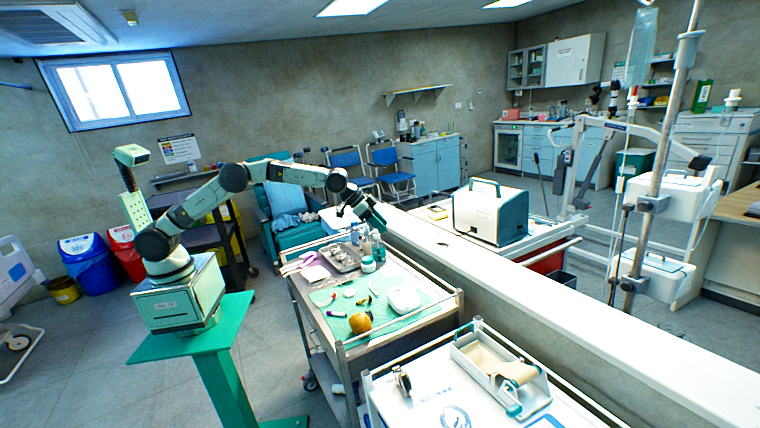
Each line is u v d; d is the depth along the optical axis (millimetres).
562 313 945
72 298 3580
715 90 3632
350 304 1301
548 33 5021
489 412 869
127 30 2720
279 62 4074
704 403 659
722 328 2071
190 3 2299
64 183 3525
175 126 3803
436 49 4940
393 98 4662
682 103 3874
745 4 3288
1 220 3401
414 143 4676
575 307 961
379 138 4810
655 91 4081
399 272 1477
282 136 4359
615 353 793
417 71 4915
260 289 3290
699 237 2057
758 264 2037
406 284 1371
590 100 4749
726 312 2188
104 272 3629
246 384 2172
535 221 1658
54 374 2531
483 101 5609
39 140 3340
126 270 3746
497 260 1262
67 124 3392
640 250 1071
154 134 3739
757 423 613
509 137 5888
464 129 5613
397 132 5078
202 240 2872
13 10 1937
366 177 4649
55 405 2238
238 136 4127
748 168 3425
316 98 4400
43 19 2138
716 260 2203
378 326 1157
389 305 1260
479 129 5753
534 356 1070
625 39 4201
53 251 3661
